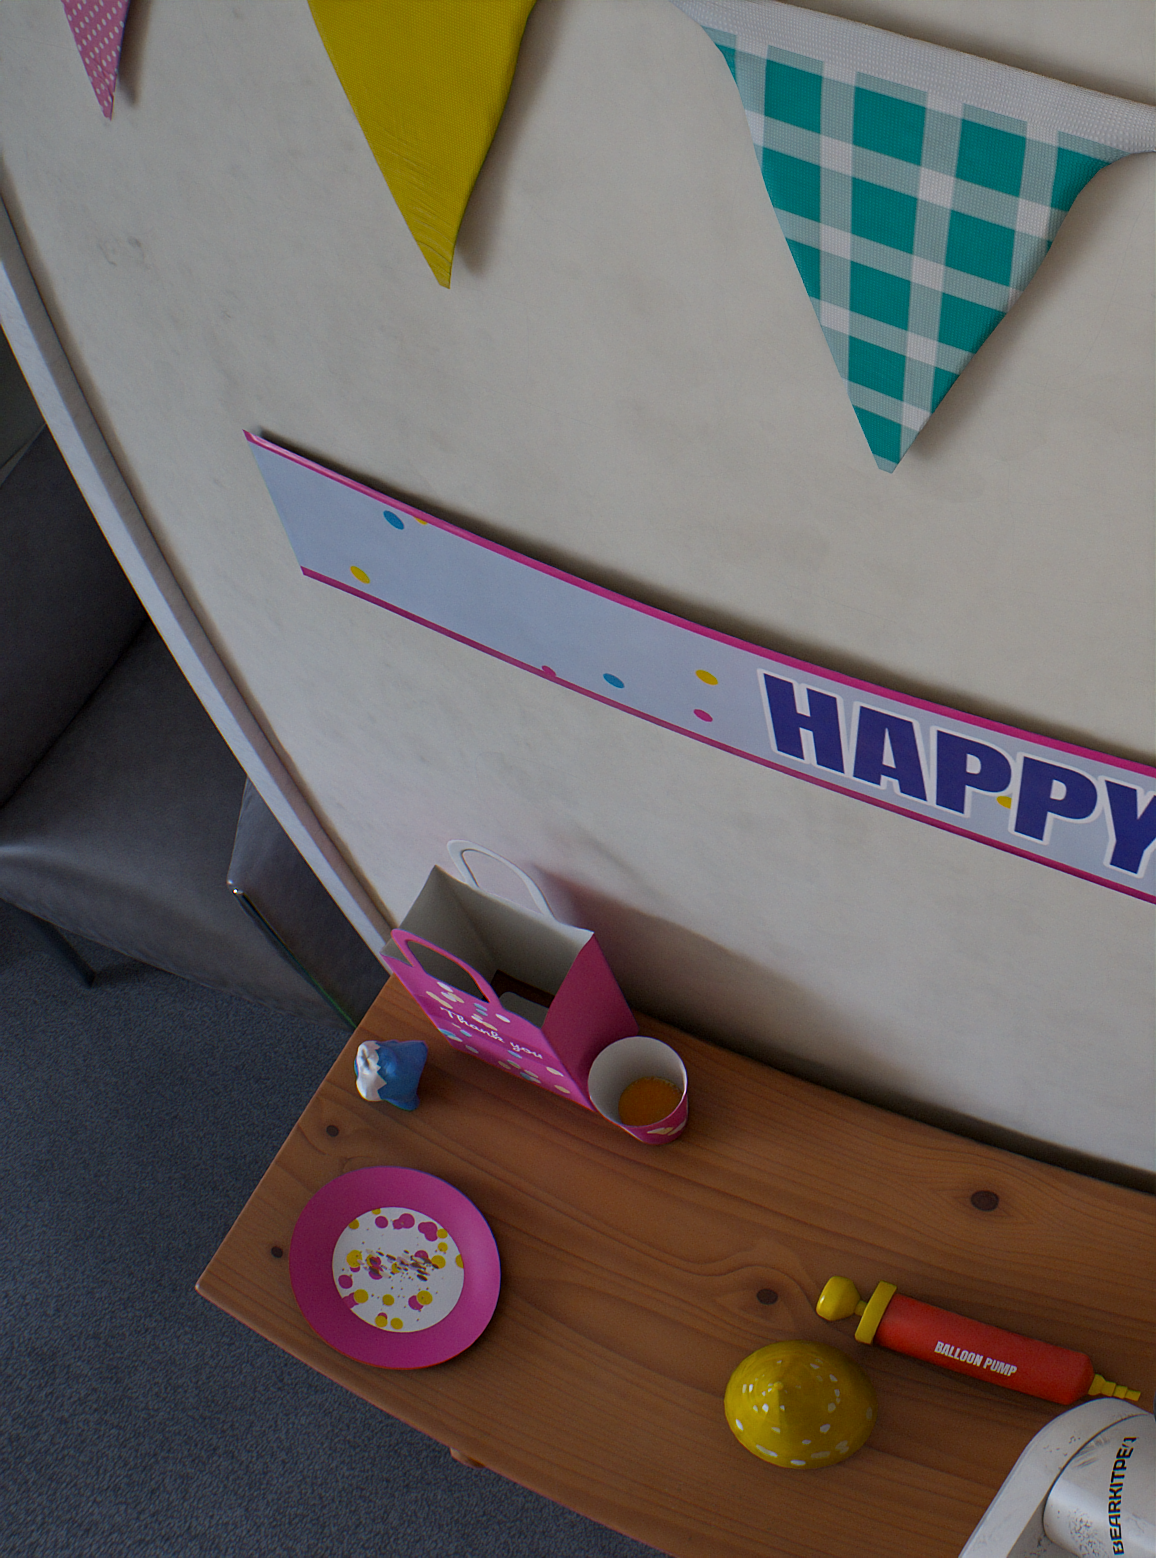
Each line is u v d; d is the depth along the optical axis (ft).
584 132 1.525
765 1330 2.656
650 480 1.891
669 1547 2.158
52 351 2.326
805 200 1.443
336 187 1.737
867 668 2.002
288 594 2.602
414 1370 2.402
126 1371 3.968
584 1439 2.346
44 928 5.023
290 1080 5.245
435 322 1.840
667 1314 2.655
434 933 2.970
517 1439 2.313
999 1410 2.536
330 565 2.409
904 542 1.788
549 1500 3.899
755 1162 3.012
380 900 3.829
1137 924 2.244
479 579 2.198
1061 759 1.951
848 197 1.421
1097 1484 1.103
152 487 2.564
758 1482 2.323
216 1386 3.991
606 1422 2.393
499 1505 3.845
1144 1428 1.186
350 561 2.367
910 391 1.566
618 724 2.399
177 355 2.179
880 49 1.298
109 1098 4.904
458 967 3.112
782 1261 2.808
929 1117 3.311
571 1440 2.338
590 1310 2.630
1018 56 1.285
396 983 3.258
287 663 2.847
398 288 1.823
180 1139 4.848
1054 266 1.427
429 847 3.274
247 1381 4.034
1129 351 1.464
